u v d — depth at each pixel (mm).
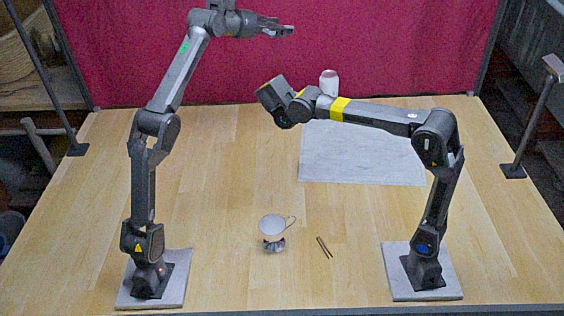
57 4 1421
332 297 1031
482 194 1257
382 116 832
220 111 1637
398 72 1602
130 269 1098
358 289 1044
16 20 1181
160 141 904
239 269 1102
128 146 920
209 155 1446
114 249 1169
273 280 1073
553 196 2391
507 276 1053
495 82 3086
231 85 1636
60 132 1689
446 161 788
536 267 1069
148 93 1648
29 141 2617
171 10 1451
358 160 1391
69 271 1123
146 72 1591
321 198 1275
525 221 1177
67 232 1223
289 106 930
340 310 1018
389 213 1219
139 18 1461
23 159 2557
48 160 1786
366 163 1379
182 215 1250
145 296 1032
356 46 1520
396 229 1175
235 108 1648
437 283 1017
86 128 1594
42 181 2379
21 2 2141
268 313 1026
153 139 1526
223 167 1398
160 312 1023
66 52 1506
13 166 2469
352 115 865
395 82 1633
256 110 1631
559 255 1092
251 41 1506
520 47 2593
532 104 2831
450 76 1599
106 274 1111
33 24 1964
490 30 1472
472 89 1650
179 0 1423
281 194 1294
